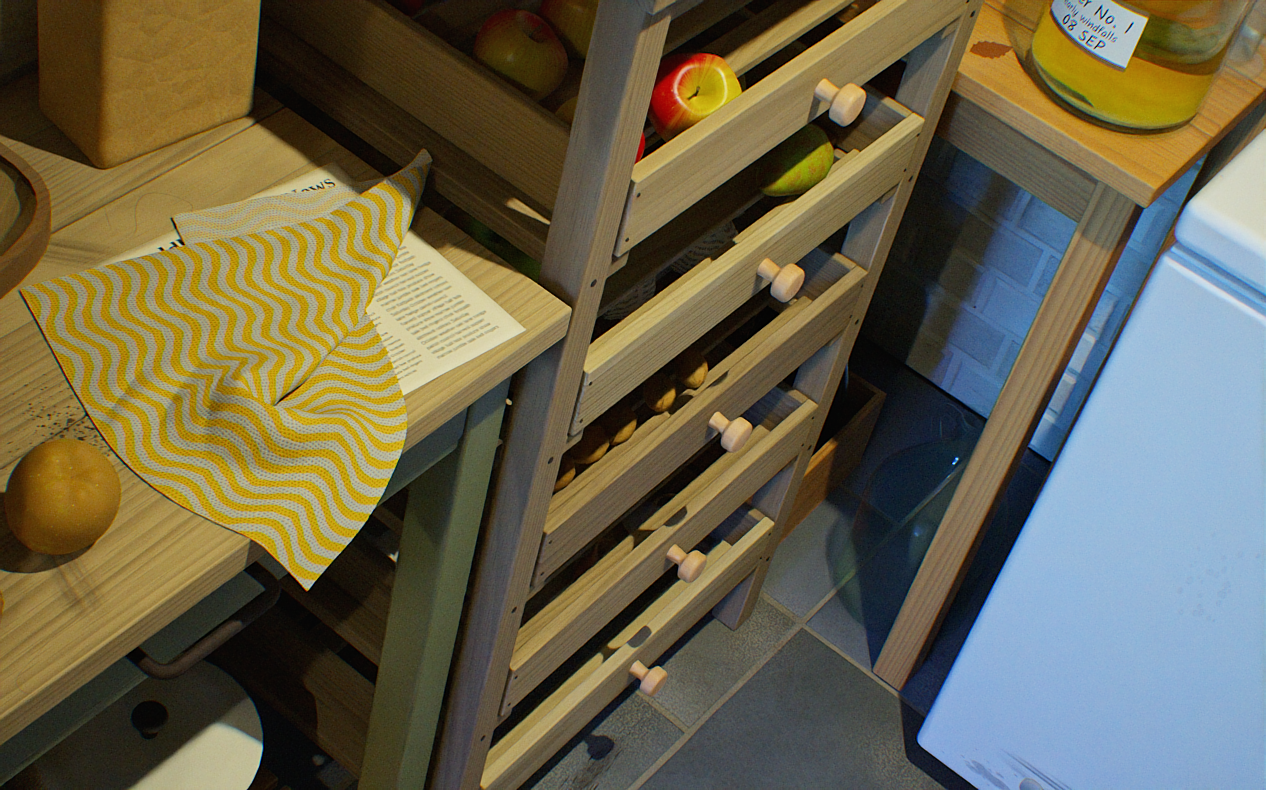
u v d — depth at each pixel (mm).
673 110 1495
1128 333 1819
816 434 2175
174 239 1396
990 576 2532
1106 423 1883
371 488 1293
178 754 1785
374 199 1435
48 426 1260
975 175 2538
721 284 1655
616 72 1302
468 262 1438
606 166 1351
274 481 1260
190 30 1401
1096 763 2112
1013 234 2549
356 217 1428
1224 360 1767
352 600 1910
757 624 2406
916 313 2711
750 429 1834
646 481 1793
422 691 1718
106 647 1162
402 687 1718
